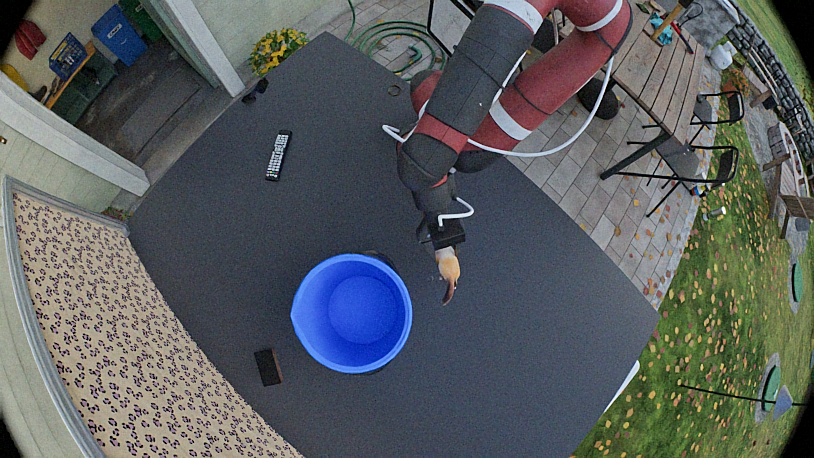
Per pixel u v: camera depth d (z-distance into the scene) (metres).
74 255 0.573
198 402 0.652
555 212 1.000
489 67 0.361
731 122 1.266
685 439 1.425
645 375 1.548
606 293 0.946
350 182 0.999
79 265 0.573
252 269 0.931
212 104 1.845
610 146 1.870
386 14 2.051
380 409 0.856
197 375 0.744
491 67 0.361
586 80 0.431
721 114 2.083
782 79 1.938
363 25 2.018
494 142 0.583
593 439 1.463
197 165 1.001
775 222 1.858
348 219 0.973
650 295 1.657
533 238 0.978
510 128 0.547
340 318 0.904
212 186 0.985
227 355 0.871
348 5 2.006
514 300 0.935
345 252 0.952
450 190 0.653
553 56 0.439
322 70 1.094
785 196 1.590
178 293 0.904
